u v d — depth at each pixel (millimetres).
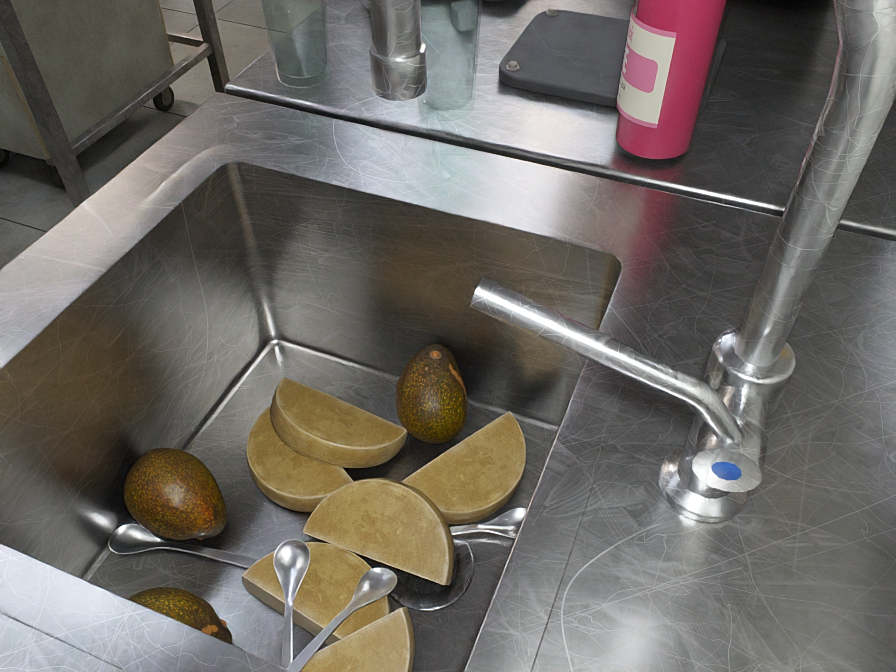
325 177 706
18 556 451
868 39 269
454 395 756
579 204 676
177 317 724
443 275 724
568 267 658
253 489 762
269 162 723
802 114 772
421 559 676
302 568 666
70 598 433
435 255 710
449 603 679
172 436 770
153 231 660
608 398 526
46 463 619
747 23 909
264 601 678
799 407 522
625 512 468
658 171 709
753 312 369
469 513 714
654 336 567
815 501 472
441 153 733
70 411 627
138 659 409
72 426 634
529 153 734
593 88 784
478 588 689
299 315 854
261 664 407
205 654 411
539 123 767
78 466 654
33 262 630
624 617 424
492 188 694
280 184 726
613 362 354
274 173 720
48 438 613
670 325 575
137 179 708
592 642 414
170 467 691
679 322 577
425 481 725
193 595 634
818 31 893
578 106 788
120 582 697
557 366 747
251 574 670
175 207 678
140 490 684
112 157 2248
